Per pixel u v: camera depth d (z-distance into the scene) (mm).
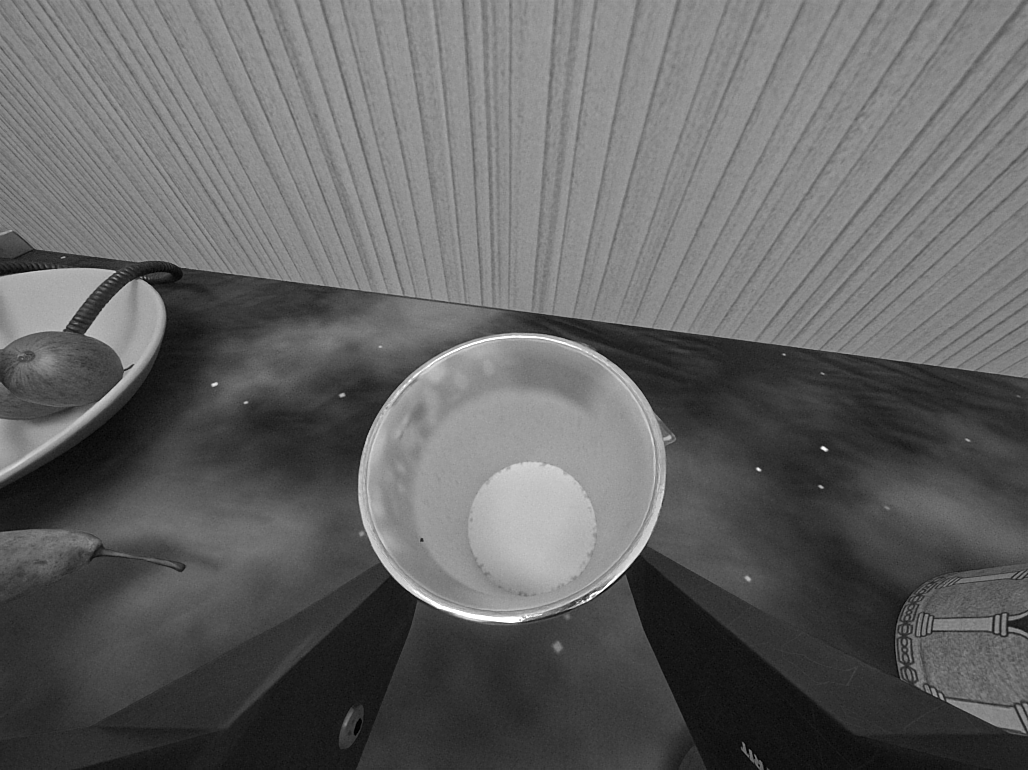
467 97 232
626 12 189
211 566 197
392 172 279
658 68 204
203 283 386
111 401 208
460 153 259
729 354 330
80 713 155
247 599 187
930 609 178
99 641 173
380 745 152
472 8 199
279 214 327
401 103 241
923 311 289
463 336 337
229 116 267
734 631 50
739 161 232
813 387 304
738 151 228
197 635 176
